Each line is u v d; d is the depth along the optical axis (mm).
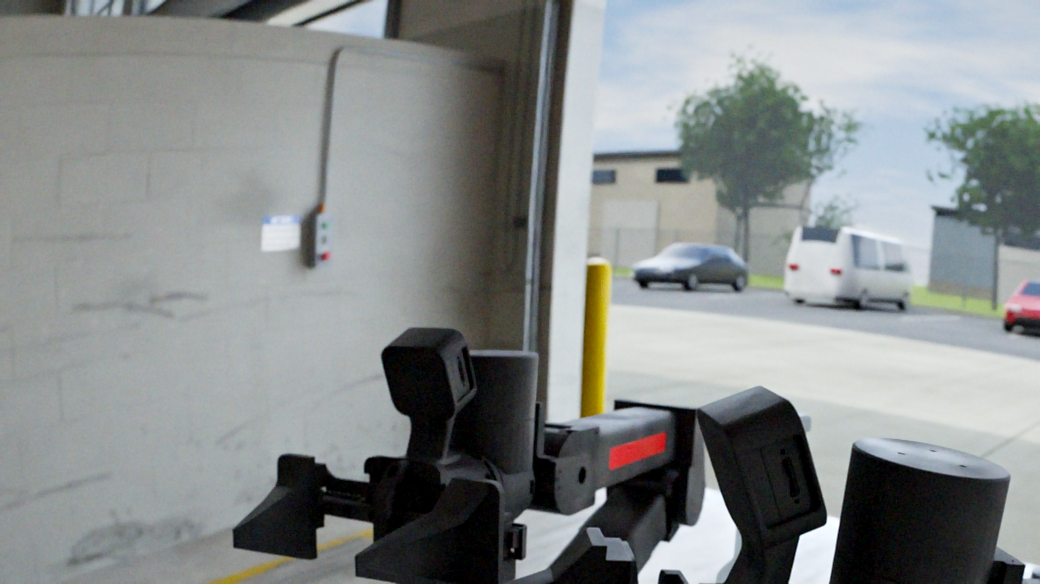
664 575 338
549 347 4378
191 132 2695
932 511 306
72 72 2121
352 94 3312
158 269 2787
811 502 300
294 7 4761
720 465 315
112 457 2832
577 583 360
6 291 2216
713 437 307
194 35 2514
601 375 4924
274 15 4888
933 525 307
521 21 3813
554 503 597
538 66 3938
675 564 3377
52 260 2353
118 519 2918
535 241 4159
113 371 2739
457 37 4137
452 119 3871
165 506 3113
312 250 3395
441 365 463
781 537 300
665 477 840
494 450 536
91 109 2262
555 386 4489
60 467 2625
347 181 3468
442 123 3826
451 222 4096
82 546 2787
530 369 539
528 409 547
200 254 2939
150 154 2570
